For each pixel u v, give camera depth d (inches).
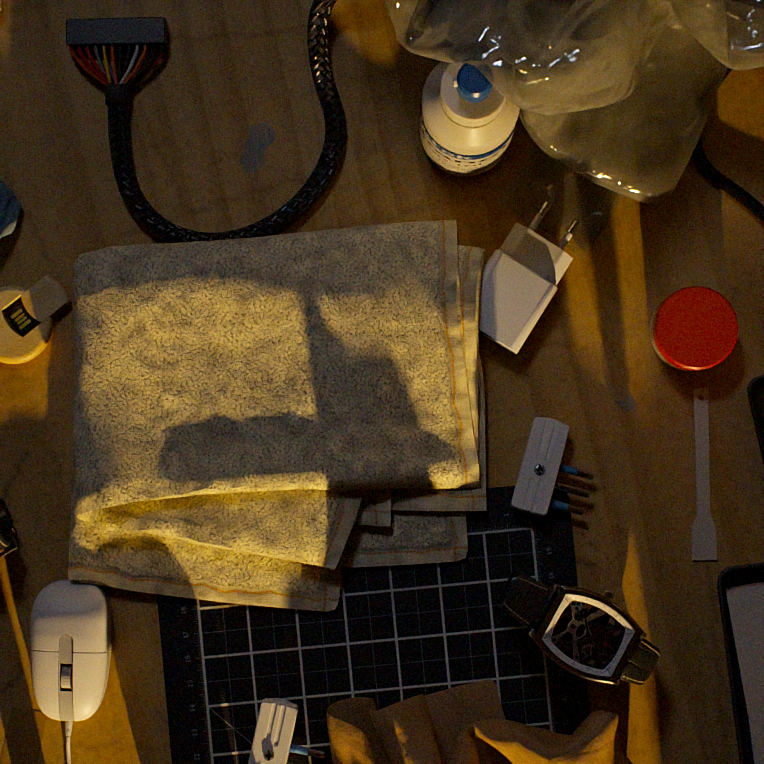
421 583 40.58
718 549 40.70
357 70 41.02
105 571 40.27
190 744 40.49
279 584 40.31
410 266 40.02
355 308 39.57
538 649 40.53
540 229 40.91
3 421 40.81
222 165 40.97
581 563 40.69
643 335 40.84
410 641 40.54
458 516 40.46
